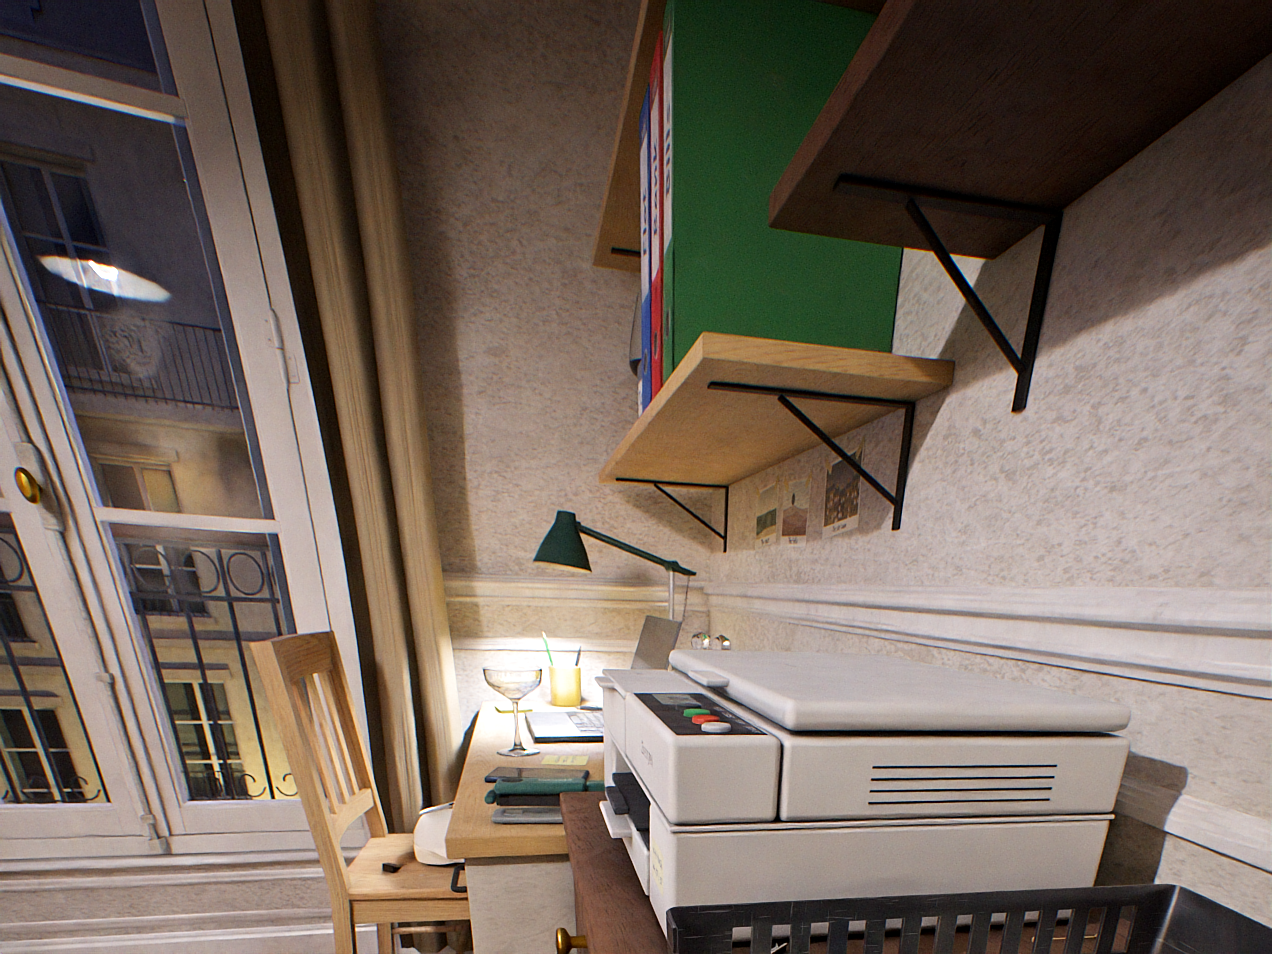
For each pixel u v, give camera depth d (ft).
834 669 2.237
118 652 5.875
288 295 5.248
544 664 6.496
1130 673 2.059
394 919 5.155
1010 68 1.680
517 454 5.824
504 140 5.104
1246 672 1.701
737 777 1.588
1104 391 2.107
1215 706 1.831
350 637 6.074
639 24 3.206
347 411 5.136
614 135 5.213
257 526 5.747
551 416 5.771
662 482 5.646
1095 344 2.131
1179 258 1.869
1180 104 1.796
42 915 6.454
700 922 1.444
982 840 1.790
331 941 7.062
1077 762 1.758
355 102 4.585
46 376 5.174
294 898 6.867
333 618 6.094
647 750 1.807
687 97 2.770
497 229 5.267
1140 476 2.004
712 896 1.692
